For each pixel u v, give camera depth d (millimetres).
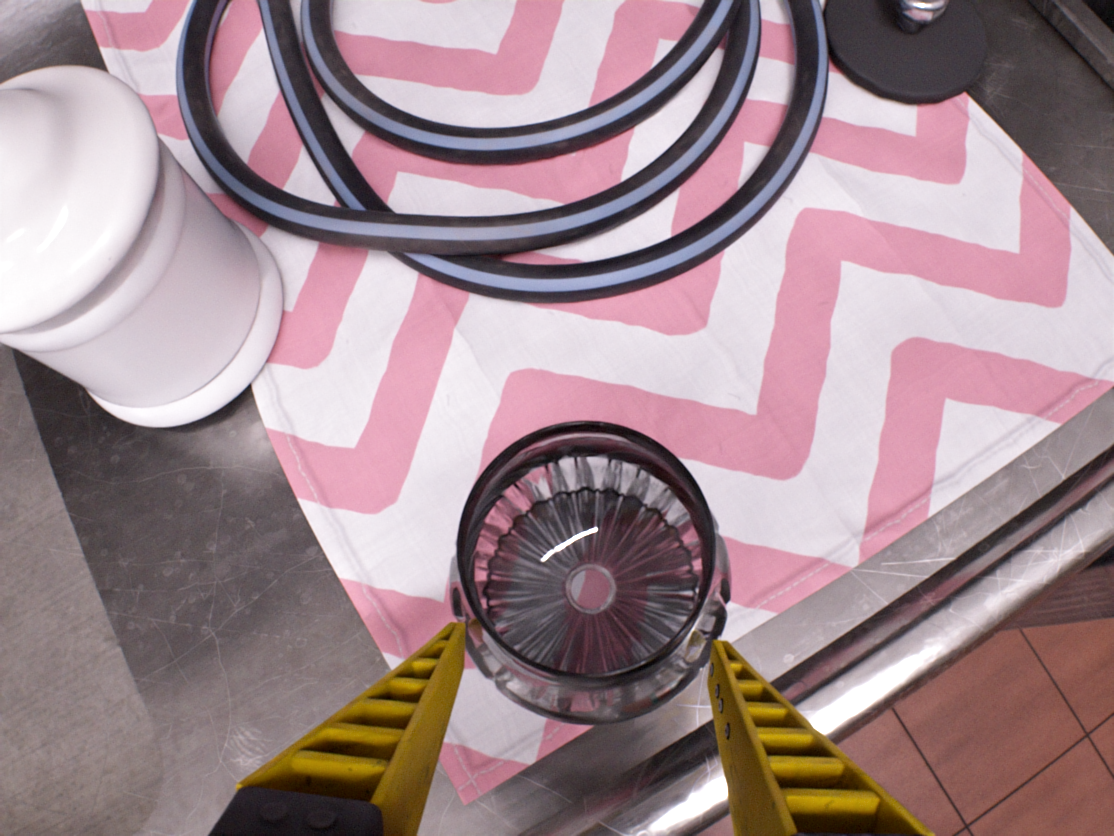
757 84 309
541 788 245
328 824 115
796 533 262
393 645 259
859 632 250
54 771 520
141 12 343
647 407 277
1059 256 283
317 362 288
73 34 344
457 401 281
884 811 128
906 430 269
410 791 143
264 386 287
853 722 234
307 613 265
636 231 295
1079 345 273
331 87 308
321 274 298
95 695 534
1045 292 280
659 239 294
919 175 296
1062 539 244
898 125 302
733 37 302
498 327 288
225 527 274
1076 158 295
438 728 171
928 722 974
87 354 225
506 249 277
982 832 930
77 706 532
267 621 265
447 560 266
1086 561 257
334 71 308
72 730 527
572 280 277
